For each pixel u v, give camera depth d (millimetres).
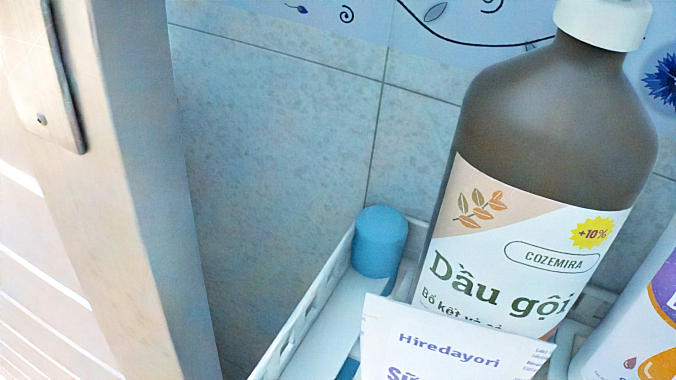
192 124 396
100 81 156
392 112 309
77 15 143
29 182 260
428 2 258
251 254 465
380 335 170
